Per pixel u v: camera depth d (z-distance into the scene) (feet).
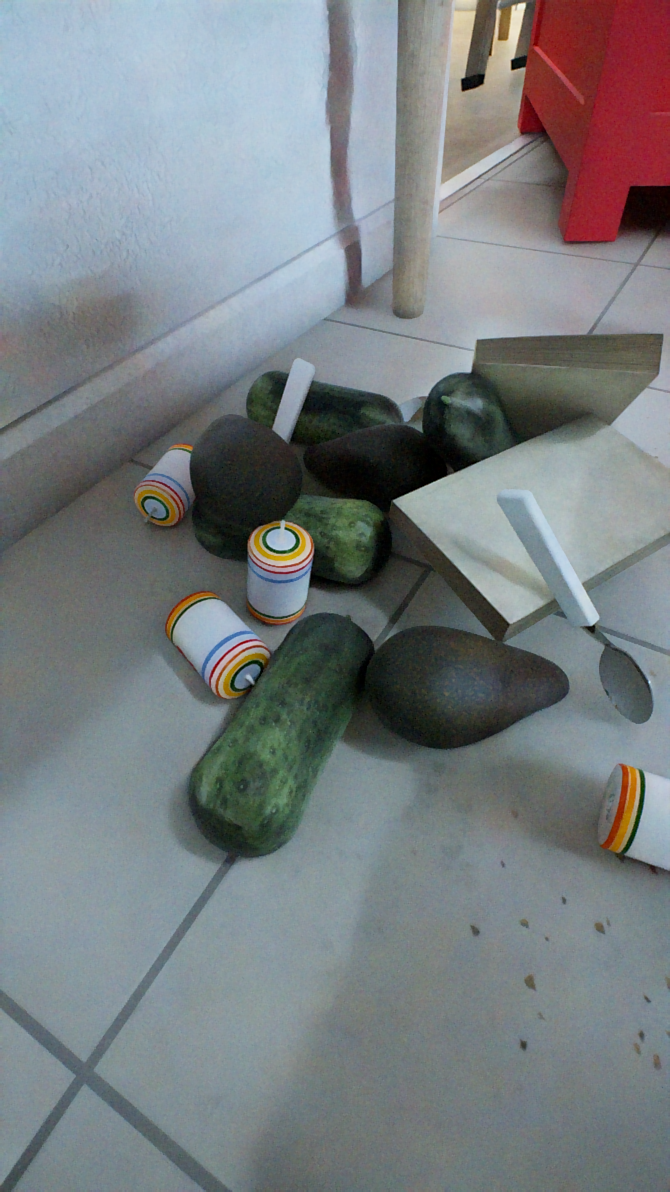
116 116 1.433
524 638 1.282
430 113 1.917
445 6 1.751
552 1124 0.757
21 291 1.383
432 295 2.535
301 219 2.154
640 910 0.919
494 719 1.016
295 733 0.959
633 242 2.885
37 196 1.340
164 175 1.603
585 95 2.667
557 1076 0.788
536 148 4.221
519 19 10.779
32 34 1.221
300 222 2.155
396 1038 0.821
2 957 0.904
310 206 2.172
